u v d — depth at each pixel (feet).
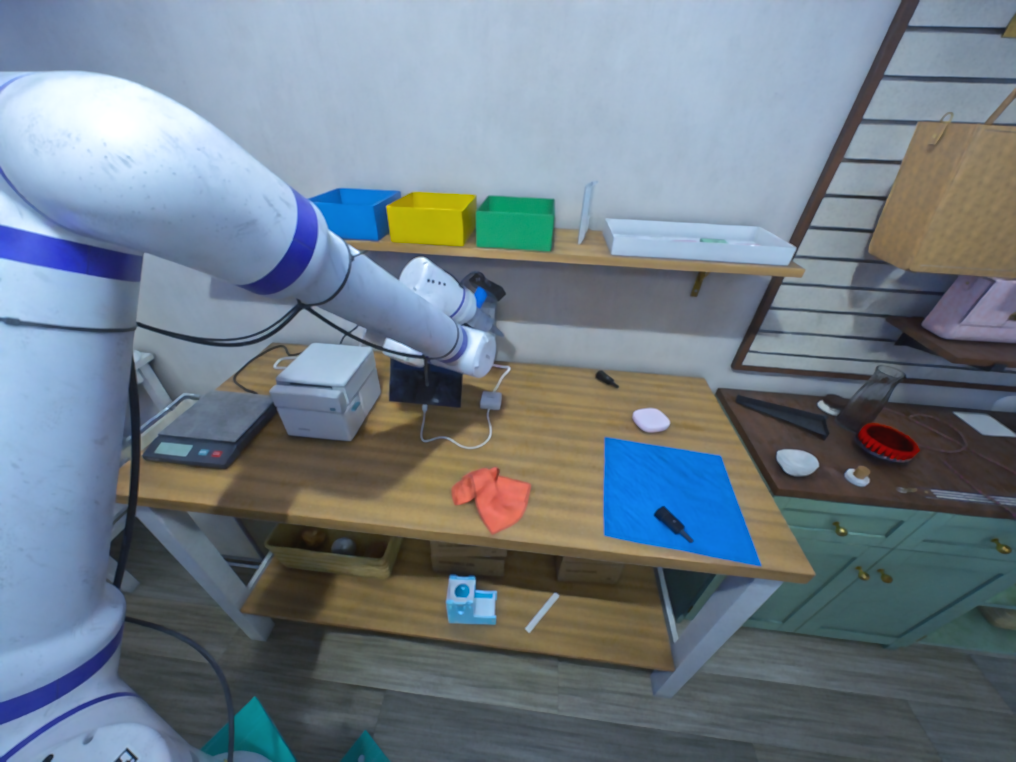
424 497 2.853
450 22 2.754
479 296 3.160
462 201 3.367
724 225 3.240
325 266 1.303
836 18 2.536
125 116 0.785
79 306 1.074
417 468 3.079
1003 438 3.783
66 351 1.077
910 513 3.184
